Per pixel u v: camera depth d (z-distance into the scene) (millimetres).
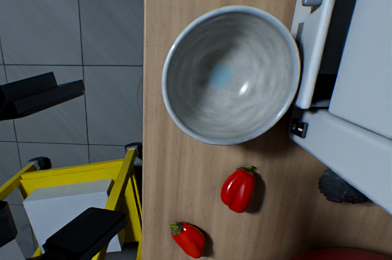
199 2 310
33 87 130
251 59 304
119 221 166
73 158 1230
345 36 274
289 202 388
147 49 333
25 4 1020
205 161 378
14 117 122
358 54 220
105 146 1195
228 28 281
